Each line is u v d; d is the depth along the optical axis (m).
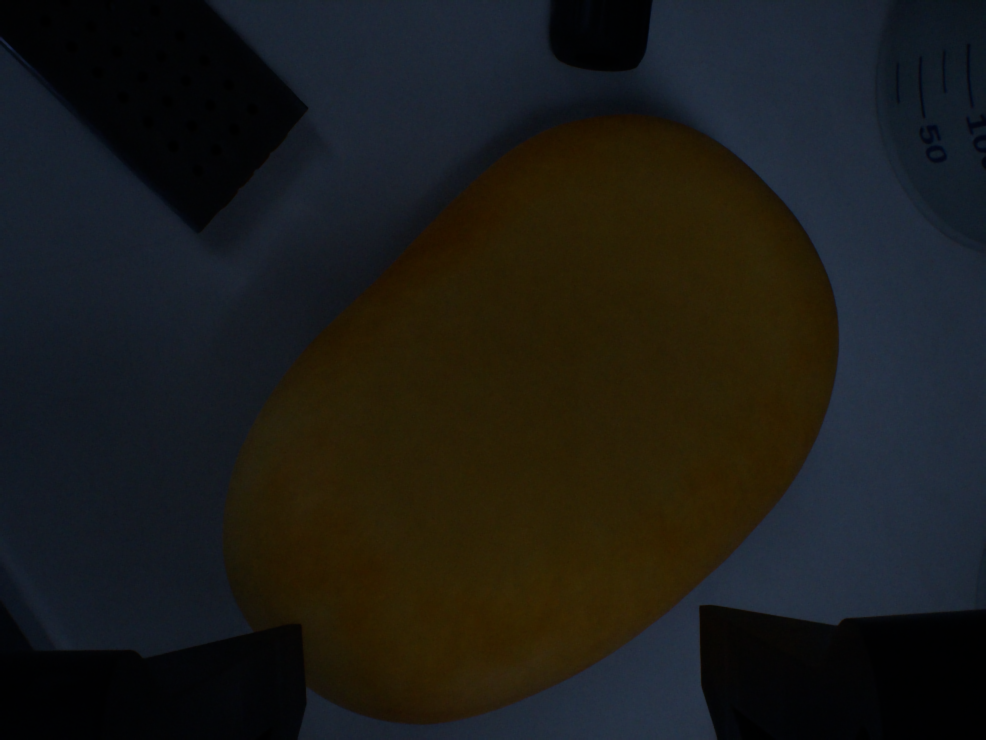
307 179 0.360
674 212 0.338
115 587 0.340
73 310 0.338
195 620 0.347
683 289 0.331
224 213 0.352
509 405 0.315
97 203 0.341
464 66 0.376
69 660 0.164
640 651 0.391
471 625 0.303
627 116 0.355
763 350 0.331
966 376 0.434
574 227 0.332
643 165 0.342
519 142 0.382
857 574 0.417
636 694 0.390
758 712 0.202
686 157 0.346
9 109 0.334
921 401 0.427
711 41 0.404
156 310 0.345
